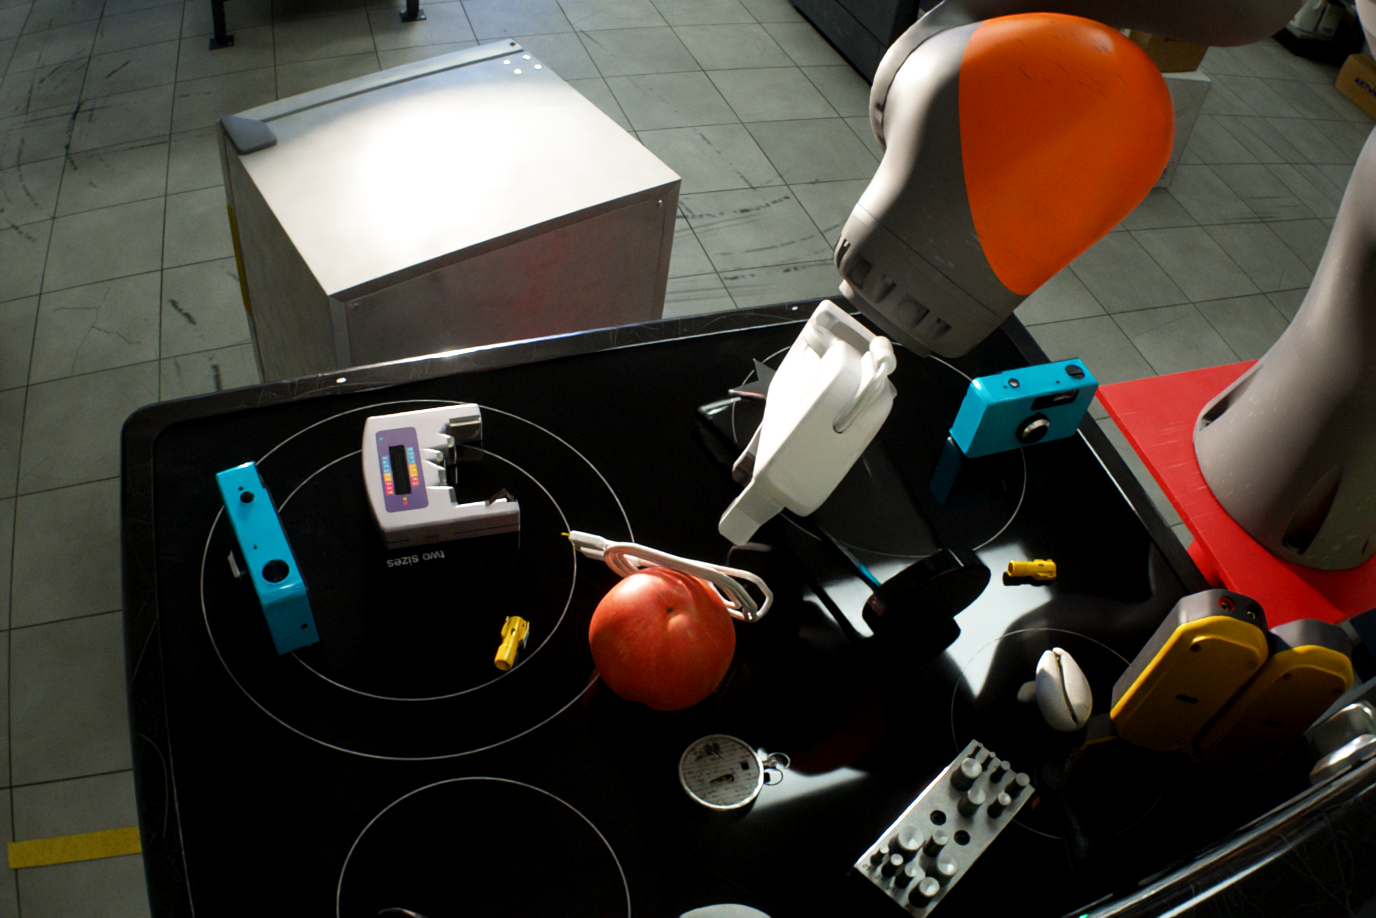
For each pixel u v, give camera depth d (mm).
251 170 1297
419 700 631
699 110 3160
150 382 2172
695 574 631
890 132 587
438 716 626
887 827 611
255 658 633
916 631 699
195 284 2398
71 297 2322
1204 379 1092
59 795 1528
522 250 1293
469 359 829
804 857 593
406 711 625
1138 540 789
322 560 689
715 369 856
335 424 770
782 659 684
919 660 695
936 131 537
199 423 753
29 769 1545
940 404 862
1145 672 617
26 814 1490
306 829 564
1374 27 626
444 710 629
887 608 663
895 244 554
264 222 1301
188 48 3180
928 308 556
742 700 661
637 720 642
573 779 611
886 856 574
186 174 2694
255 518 628
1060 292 2777
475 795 595
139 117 2875
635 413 813
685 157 2971
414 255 1212
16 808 1492
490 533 719
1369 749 435
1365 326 824
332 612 664
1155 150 524
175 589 656
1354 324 830
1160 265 2950
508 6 3531
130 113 2887
